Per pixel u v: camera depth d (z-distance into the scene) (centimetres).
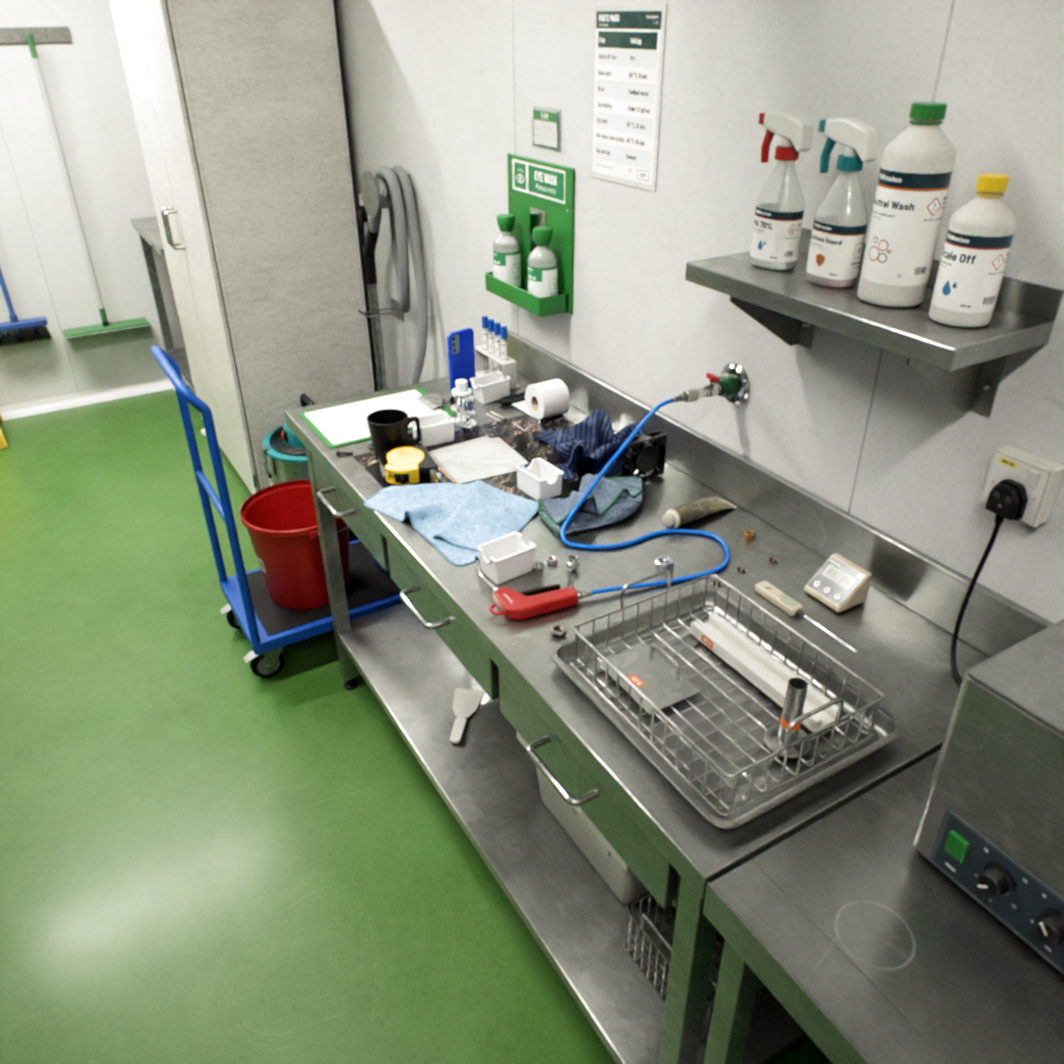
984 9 109.4
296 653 273.5
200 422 429.2
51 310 427.5
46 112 392.1
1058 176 107.2
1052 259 110.4
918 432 134.6
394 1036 170.8
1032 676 86.8
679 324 176.9
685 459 183.8
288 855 207.8
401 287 276.1
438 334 282.4
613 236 187.9
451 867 204.5
